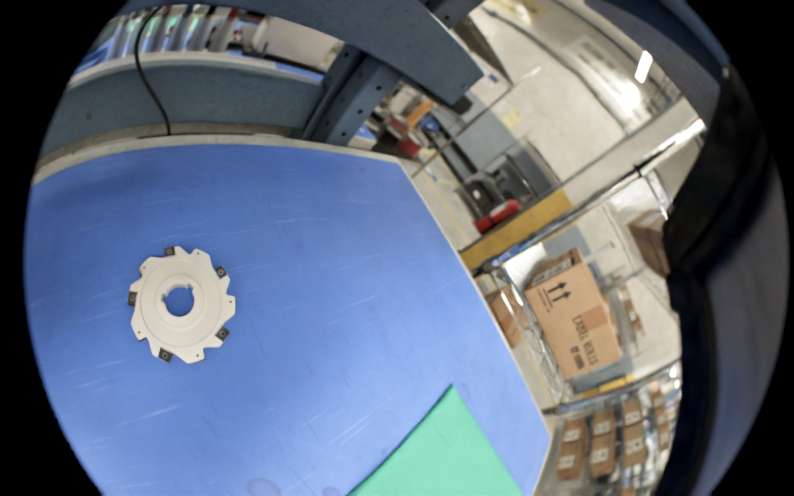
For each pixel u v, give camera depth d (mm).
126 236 104
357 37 184
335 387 188
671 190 1754
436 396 254
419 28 199
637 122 1832
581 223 2771
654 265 517
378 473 158
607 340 399
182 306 129
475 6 190
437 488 178
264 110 282
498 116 3136
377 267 298
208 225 172
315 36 449
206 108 209
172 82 133
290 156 285
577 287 437
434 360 282
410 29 197
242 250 189
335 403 179
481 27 2729
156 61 93
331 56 3503
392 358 244
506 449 278
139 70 70
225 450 99
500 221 1376
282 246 221
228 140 224
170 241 138
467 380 302
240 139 239
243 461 103
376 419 194
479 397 300
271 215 227
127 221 107
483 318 409
